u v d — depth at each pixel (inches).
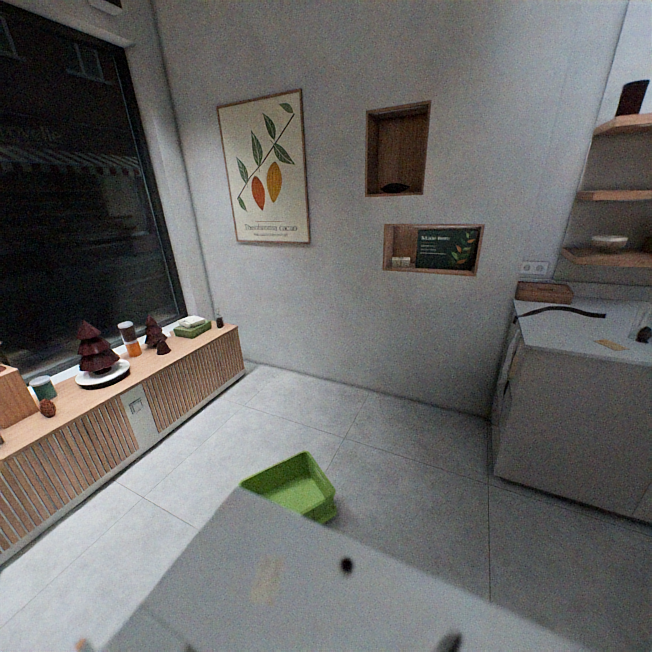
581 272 73.10
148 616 21.77
